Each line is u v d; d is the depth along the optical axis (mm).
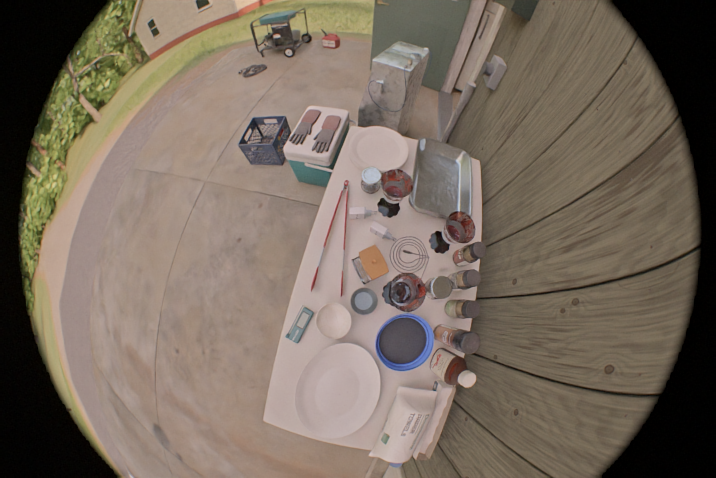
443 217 635
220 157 1650
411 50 957
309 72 2097
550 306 321
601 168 209
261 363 1140
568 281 286
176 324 1161
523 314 407
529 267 436
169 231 1404
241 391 1053
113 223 1401
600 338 153
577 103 247
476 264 644
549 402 197
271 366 1139
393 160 729
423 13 1174
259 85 2029
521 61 465
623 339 98
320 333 568
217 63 2428
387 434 390
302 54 2300
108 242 1318
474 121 989
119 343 968
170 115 1967
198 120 1859
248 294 1286
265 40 2052
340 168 743
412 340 560
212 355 1120
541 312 344
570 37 164
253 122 1477
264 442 914
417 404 419
